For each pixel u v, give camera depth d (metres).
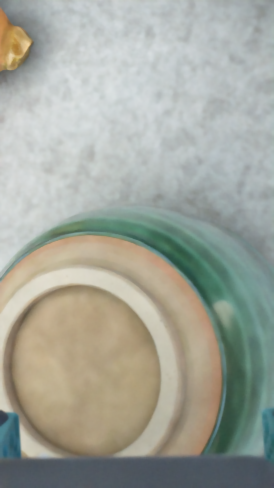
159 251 0.274
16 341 0.282
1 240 0.356
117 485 0.112
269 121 0.325
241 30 0.330
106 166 0.344
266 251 0.323
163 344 0.262
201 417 0.264
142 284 0.270
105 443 0.271
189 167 0.333
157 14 0.341
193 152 0.333
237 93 0.329
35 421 0.279
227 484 0.111
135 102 0.342
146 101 0.340
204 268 0.274
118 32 0.346
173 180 0.335
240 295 0.276
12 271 0.288
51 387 0.278
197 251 0.278
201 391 0.264
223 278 0.276
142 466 0.117
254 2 0.329
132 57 0.343
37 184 0.353
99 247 0.277
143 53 0.342
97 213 0.291
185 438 0.264
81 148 0.348
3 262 0.356
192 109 0.334
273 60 0.326
